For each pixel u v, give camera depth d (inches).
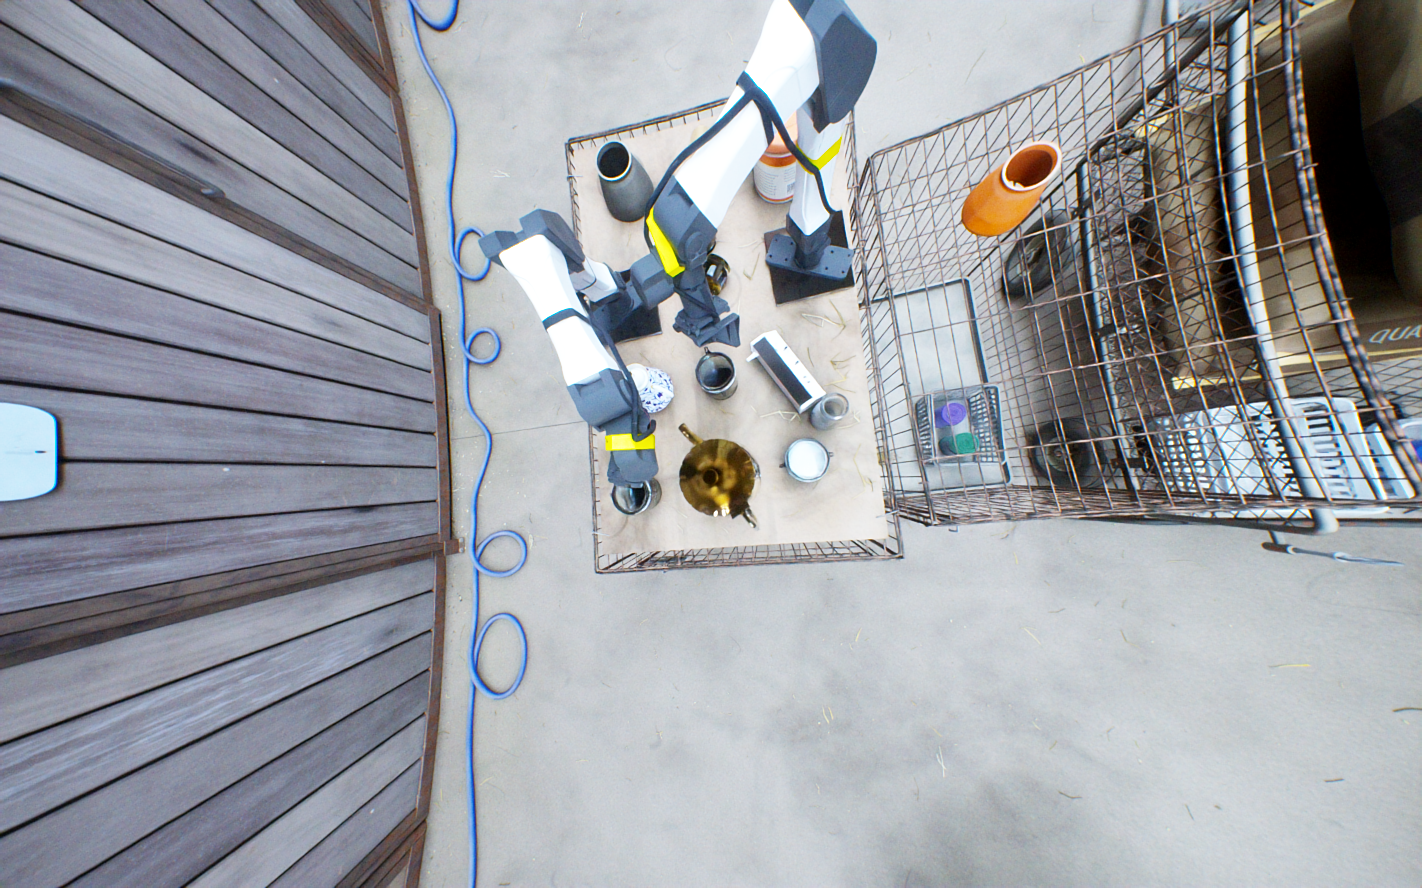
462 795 66.40
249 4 63.00
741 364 32.80
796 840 56.92
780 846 57.23
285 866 52.64
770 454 31.61
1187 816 50.77
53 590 39.31
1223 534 52.02
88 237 43.79
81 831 42.10
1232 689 50.89
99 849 42.83
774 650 59.47
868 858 55.28
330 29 72.13
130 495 42.32
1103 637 52.77
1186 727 51.17
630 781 61.74
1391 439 27.02
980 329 56.95
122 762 43.21
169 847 45.67
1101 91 59.08
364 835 59.34
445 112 79.58
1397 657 49.67
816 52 15.38
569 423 69.79
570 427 69.53
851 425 30.51
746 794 58.52
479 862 64.85
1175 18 53.69
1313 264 34.02
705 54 70.86
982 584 55.30
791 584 59.89
